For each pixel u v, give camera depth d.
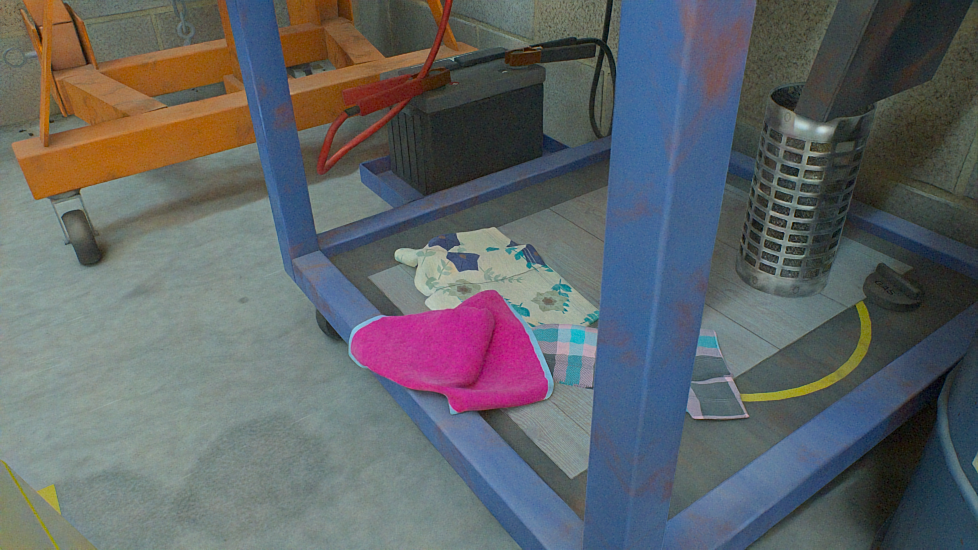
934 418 0.825
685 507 0.572
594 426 0.412
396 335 0.734
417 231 0.943
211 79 1.472
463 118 0.983
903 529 0.588
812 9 0.920
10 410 0.875
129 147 1.106
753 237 0.794
